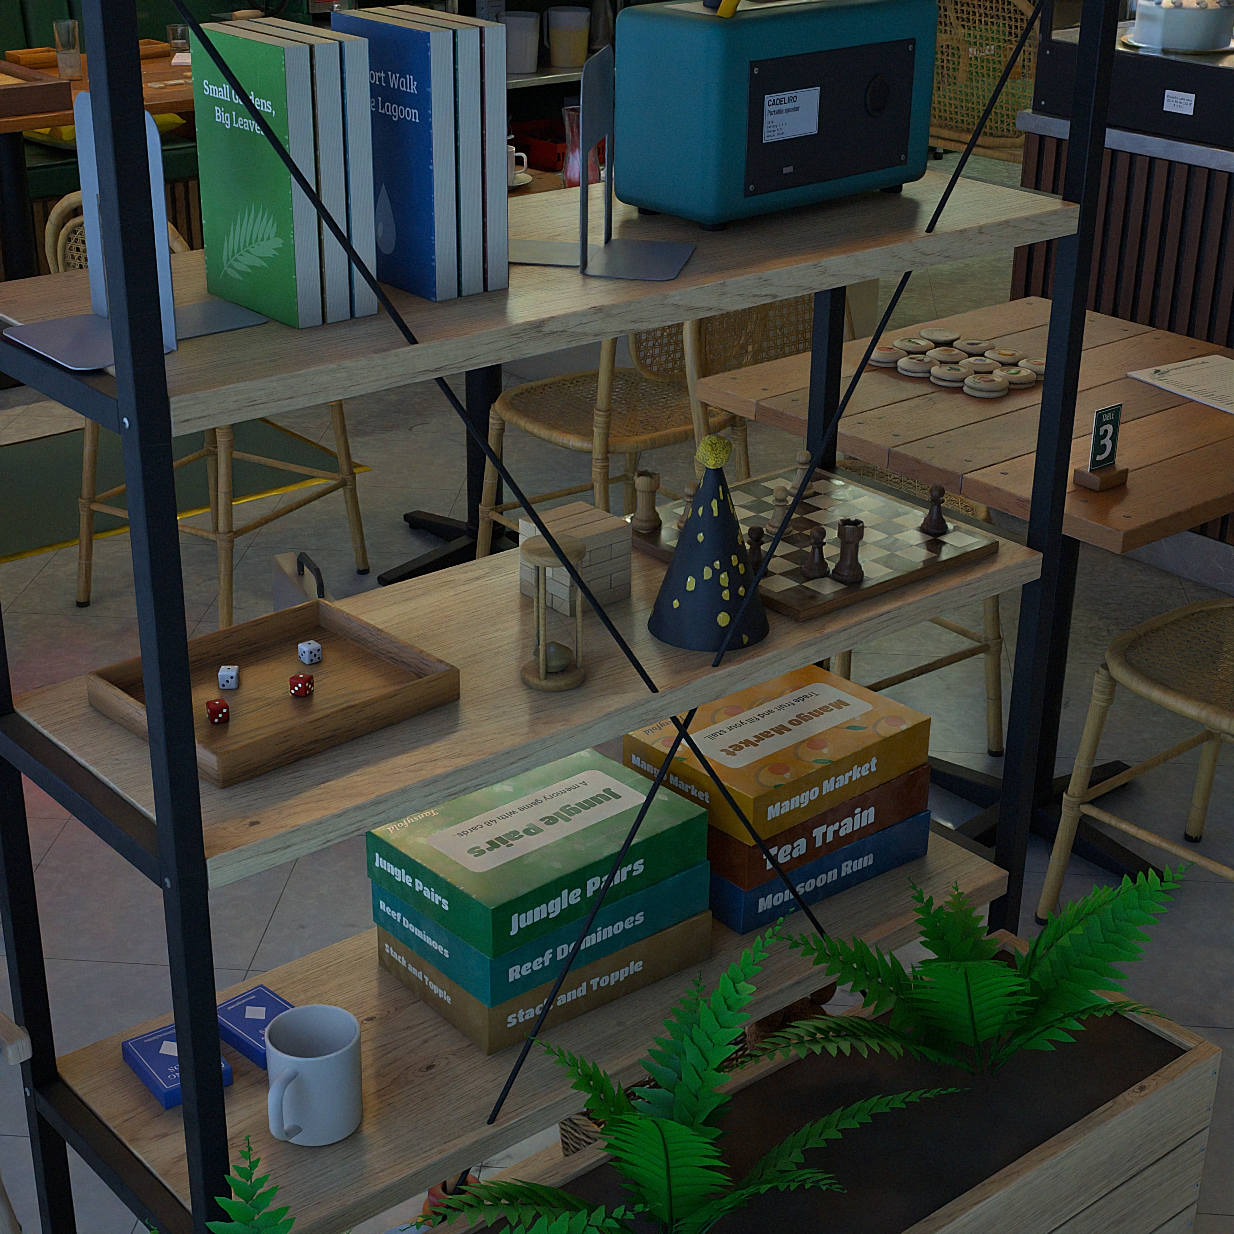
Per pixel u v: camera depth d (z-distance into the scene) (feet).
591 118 5.341
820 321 7.261
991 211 6.156
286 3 20.793
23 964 5.896
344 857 10.759
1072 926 6.081
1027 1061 6.569
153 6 21.749
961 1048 6.627
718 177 5.738
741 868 6.735
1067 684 12.788
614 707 5.661
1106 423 8.849
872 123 6.106
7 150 17.490
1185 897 10.521
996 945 7.128
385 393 17.903
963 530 6.803
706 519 5.956
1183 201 13.583
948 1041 6.438
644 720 5.742
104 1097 6.005
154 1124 5.896
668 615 6.044
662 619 6.063
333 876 10.585
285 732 5.291
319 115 4.751
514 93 25.172
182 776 4.764
